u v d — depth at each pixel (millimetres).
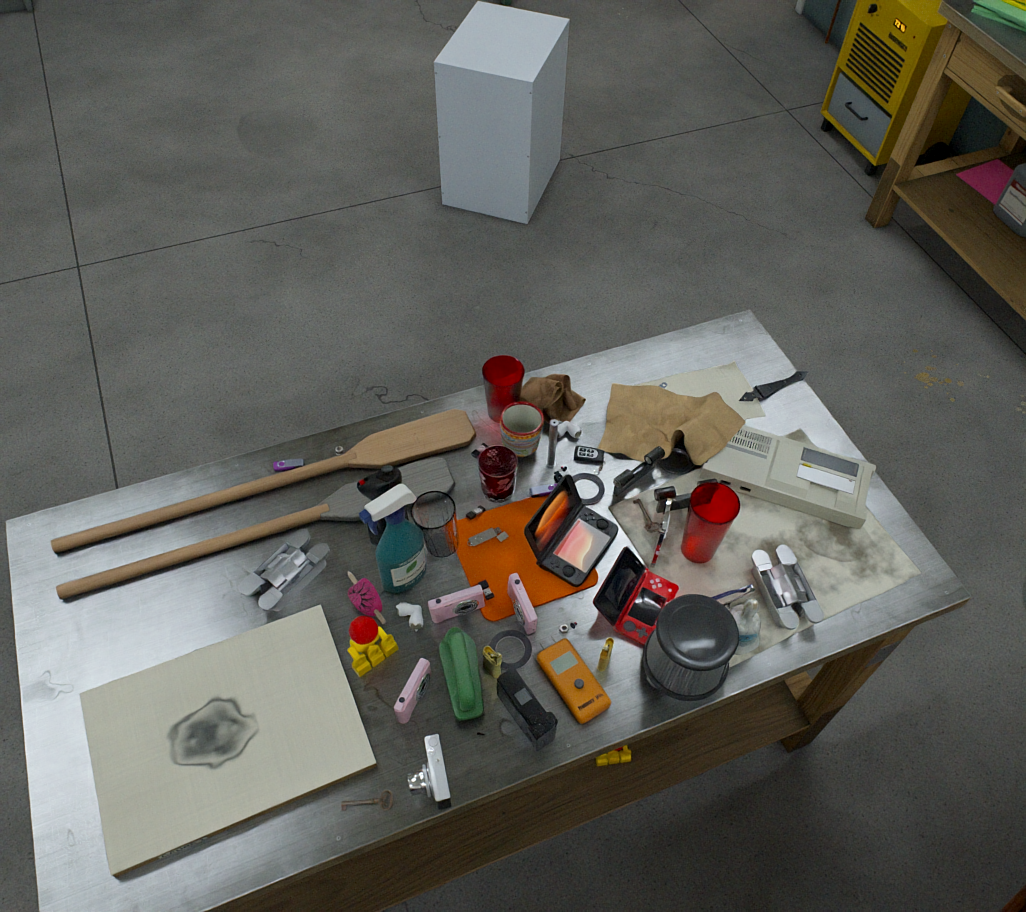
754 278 3448
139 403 2970
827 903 2149
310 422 2950
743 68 4332
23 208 3524
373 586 1572
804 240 3593
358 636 1447
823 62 4392
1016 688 2493
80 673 1492
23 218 3490
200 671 1480
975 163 3580
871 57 3623
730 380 1934
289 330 3192
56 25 4322
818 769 2338
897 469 2929
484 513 1704
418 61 4258
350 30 4398
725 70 4315
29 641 1522
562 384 1828
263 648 1508
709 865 2189
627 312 3312
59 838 1340
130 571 1583
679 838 2224
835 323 3320
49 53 4176
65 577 1596
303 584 1594
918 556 1691
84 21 4353
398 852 1977
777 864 2197
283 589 1596
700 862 2192
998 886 2186
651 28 4520
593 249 3511
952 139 3986
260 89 4070
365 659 1495
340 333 3193
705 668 1374
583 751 1448
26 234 3436
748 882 2170
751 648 1547
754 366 1963
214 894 1303
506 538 1666
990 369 3212
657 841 2217
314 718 1440
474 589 1543
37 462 2815
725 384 1927
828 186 3808
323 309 3260
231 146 3811
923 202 3418
